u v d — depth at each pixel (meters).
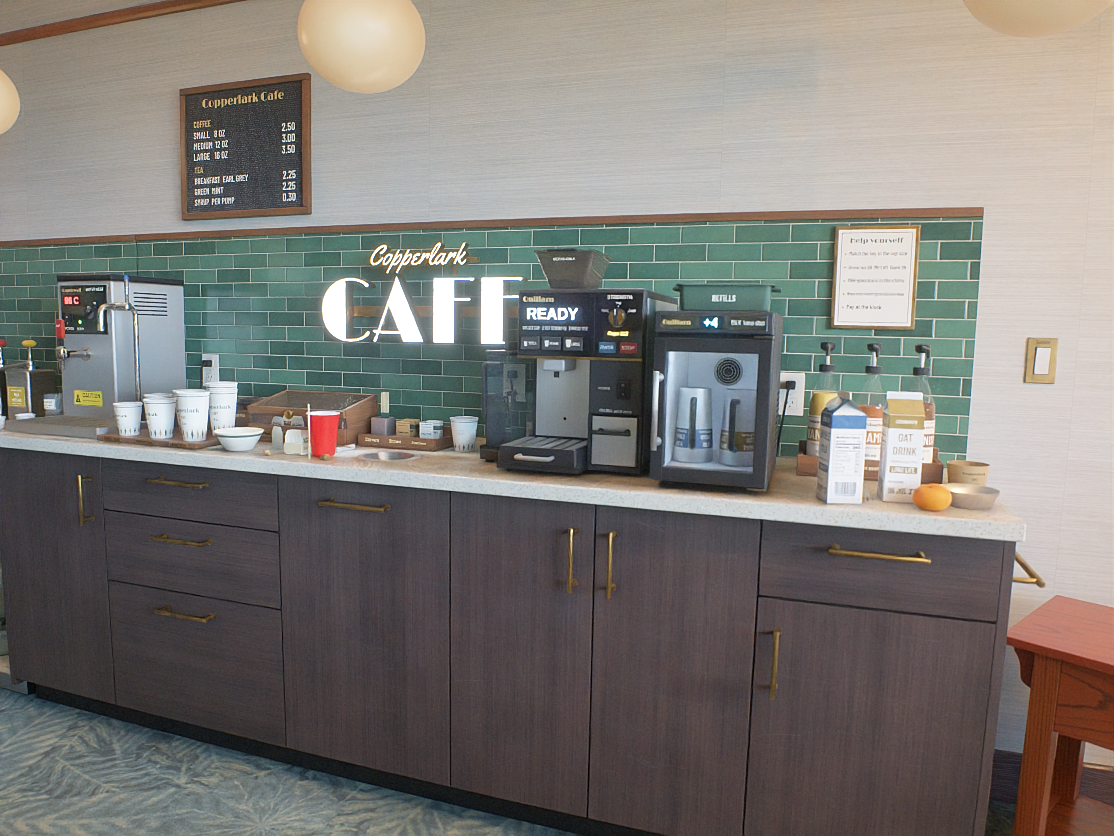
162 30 2.696
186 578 2.129
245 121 2.601
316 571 1.980
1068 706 1.566
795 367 2.106
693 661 1.677
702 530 1.641
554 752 1.810
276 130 2.564
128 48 2.755
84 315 2.417
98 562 2.237
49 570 2.312
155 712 2.225
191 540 2.108
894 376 2.026
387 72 1.956
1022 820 1.638
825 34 2.002
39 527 2.307
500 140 2.326
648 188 2.196
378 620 1.933
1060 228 1.873
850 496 1.546
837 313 2.045
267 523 2.016
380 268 2.492
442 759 1.914
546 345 1.832
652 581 1.689
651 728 1.725
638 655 1.717
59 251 2.950
